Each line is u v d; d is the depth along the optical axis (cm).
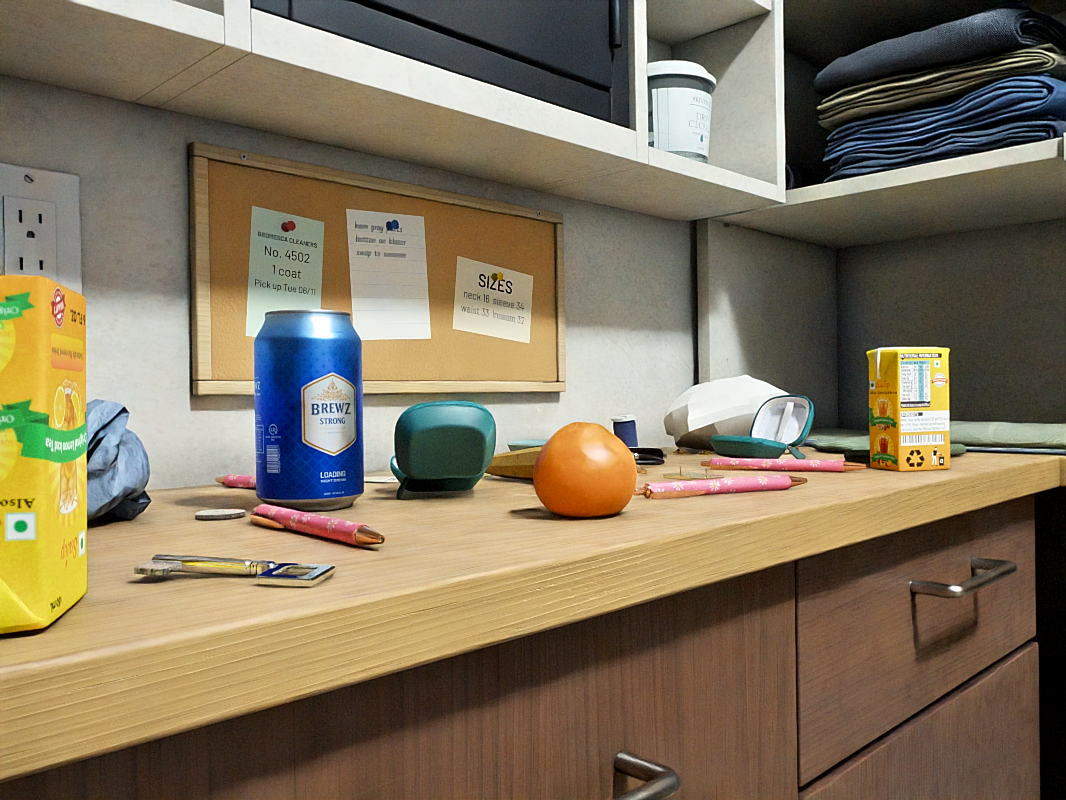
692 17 109.5
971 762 76.5
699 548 44.6
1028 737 87.4
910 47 103.2
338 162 82.4
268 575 32.4
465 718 36.3
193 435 72.5
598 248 108.2
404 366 86.4
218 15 58.0
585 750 41.5
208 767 28.7
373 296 83.8
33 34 56.1
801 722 56.2
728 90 112.7
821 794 57.5
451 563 36.4
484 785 37.0
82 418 30.3
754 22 109.9
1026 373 127.3
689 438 101.9
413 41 69.8
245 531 46.3
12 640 25.5
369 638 30.7
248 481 68.4
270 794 30.2
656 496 57.5
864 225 125.2
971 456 91.2
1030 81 96.9
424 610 32.4
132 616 28.1
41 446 26.0
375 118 73.9
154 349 70.3
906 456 75.0
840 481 67.6
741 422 99.7
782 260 133.1
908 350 75.0
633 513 51.0
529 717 38.9
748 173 110.8
